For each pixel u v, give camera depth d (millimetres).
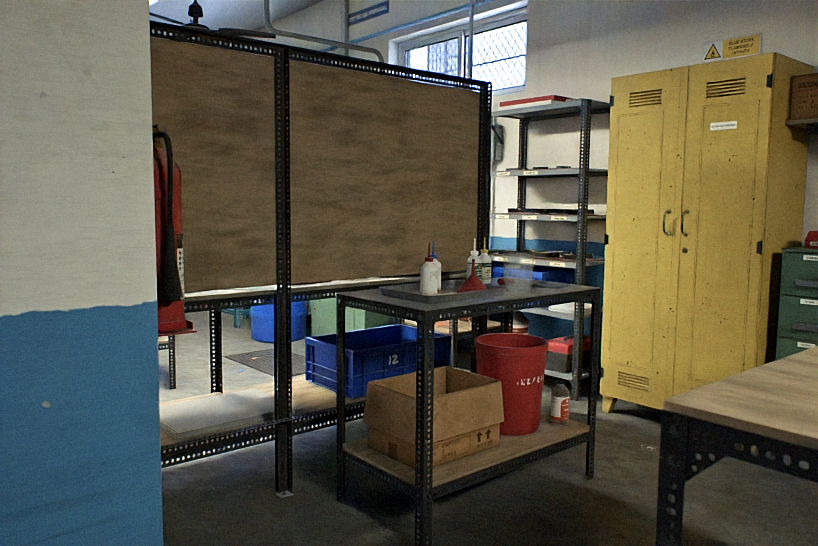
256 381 4198
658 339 3340
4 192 1434
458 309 2171
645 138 3334
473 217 3154
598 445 3133
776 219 3012
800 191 3165
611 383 3564
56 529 1554
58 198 1503
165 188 1833
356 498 2547
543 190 4427
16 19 1422
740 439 850
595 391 2717
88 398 1579
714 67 3051
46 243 1495
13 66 1426
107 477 1621
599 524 2357
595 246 4140
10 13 1414
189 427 2488
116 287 1599
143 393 1662
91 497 1600
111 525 1635
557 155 4324
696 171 3143
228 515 2399
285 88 2446
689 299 3204
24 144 1451
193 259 2288
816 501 2557
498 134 4636
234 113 2342
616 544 2219
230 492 2589
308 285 2661
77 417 1566
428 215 2969
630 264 3437
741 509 2484
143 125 1610
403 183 2862
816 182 3175
